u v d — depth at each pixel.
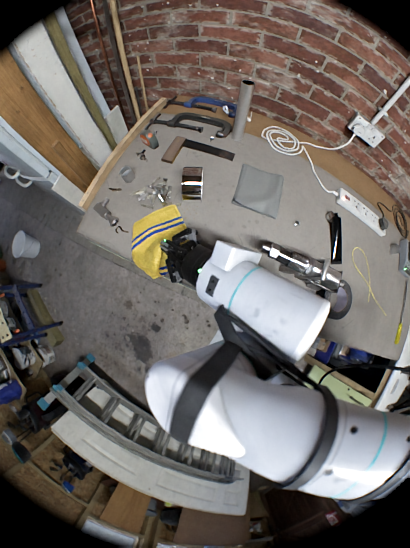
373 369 0.889
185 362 0.153
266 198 0.519
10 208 1.558
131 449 0.799
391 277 0.504
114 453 0.723
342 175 0.559
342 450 0.051
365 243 0.521
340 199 0.510
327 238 0.521
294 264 0.372
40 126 0.328
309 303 0.187
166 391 0.136
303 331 0.172
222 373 0.142
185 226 0.520
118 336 1.379
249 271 0.247
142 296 1.427
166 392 0.136
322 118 0.462
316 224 0.527
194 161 0.552
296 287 0.214
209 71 0.447
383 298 0.493
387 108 0.208
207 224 0.523
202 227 0.521
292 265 0.375
